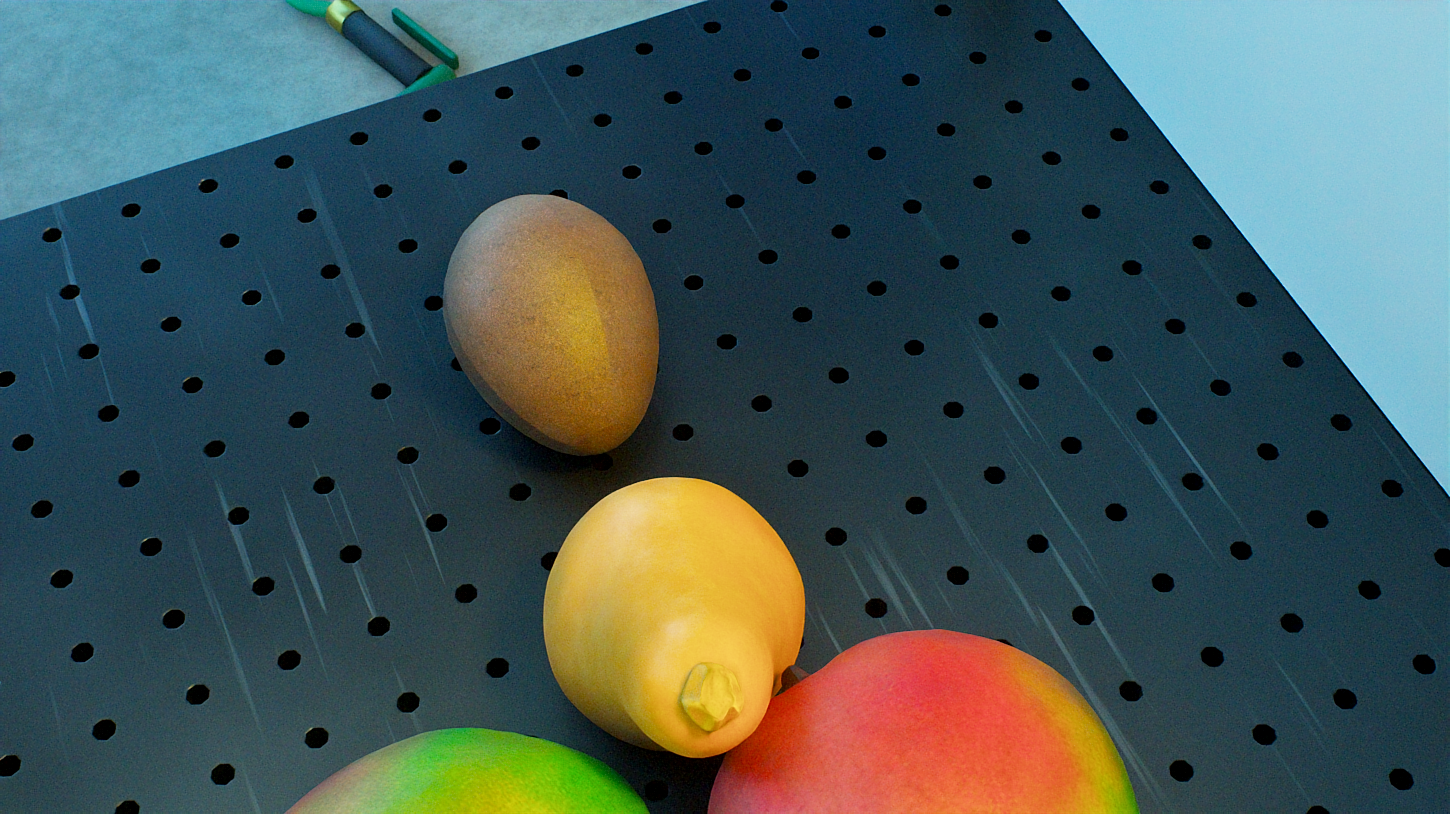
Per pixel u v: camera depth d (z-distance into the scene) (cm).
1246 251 61.3
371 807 41.9
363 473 56.6
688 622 42.2
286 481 56.4
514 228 54.2
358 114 65.0
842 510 55.7
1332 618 53.6
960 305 60.1
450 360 59.0
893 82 65.7
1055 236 61.7
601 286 53.7
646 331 54.6
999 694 43.1
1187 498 55.9
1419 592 54.0
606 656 44.8
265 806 50.5
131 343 59.4
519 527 55.5
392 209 62.5
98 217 62.4
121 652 53.2
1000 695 43.1
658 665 41.7
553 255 53.5
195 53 195.8
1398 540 55.0
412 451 57.3
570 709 52.1
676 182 63.1
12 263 61.3
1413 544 54.9
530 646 53.2
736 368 58.7
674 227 62.0
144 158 187.5
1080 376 58.4
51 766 51.2
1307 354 58.9
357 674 52.8
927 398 58.0
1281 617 53.6
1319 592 54.0
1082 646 53.1
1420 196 52.2
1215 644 53.1
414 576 54.5
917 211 63.0
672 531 46.9
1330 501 55.8
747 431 57.4
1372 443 57.0
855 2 68.0
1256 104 58.2
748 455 56.9
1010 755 42.0
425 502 56.0
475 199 62.7
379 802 42.0
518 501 56.0
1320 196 56.7
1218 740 51.4
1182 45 61.0
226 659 53.1
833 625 53.5
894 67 66.1
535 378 53.4
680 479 49.6
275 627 53.6
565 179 63.2
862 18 67.5
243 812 50.4
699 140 64.2
